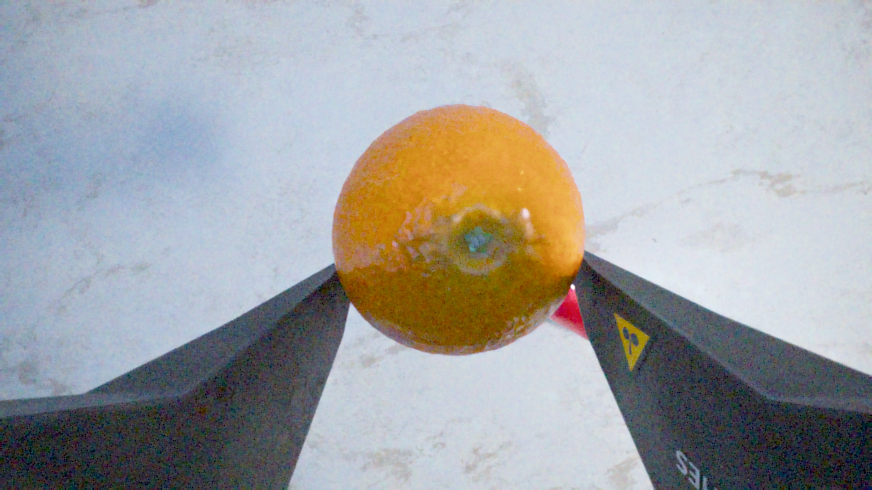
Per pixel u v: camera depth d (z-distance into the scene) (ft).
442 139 0.231
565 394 1.204
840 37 1.121
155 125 1.375
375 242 0.229
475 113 0.250
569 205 0.243
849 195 1.116
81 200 1.407
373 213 0.231
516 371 1.222
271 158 1.323
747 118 1.149
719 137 1.158
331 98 1.299
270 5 1.327
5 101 1.448
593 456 1.193
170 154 1.367
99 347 1.395
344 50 1.295
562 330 1.207
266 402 0.224
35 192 1.430
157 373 0.187
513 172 0.225
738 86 1.152
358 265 0.239
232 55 1.342
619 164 1.190
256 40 1.332
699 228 1.162
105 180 1.396
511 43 1.231
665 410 0.203
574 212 0.247
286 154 1.317
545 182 0.232
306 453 1.301
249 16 1.336
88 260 1.402
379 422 1.273
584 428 1.197
